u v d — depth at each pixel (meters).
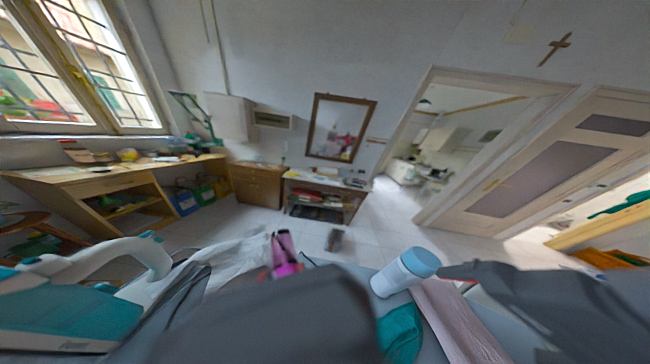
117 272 0.814
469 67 0.896
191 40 1.006
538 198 1.374
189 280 0.303
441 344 0.247
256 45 0.973
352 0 0.799
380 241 1.418
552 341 0.101
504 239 1.752
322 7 0.829
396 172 3.784
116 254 0.196
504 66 0.873
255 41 0.962
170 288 0.283
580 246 1.674
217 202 1.635
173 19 0.951
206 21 0.935
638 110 0.904
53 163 0.772
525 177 1.277
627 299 0.078
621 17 0.714
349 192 1.254
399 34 0.852
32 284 0.141
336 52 0.939
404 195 2.881
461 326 0.285
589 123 0.988
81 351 0.168
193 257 0.310
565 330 0.096
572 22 0.743
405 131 3.827
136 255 0.228
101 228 0.867
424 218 1.732
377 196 2.596
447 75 0.925
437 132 2.967
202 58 1.061
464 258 1.367
